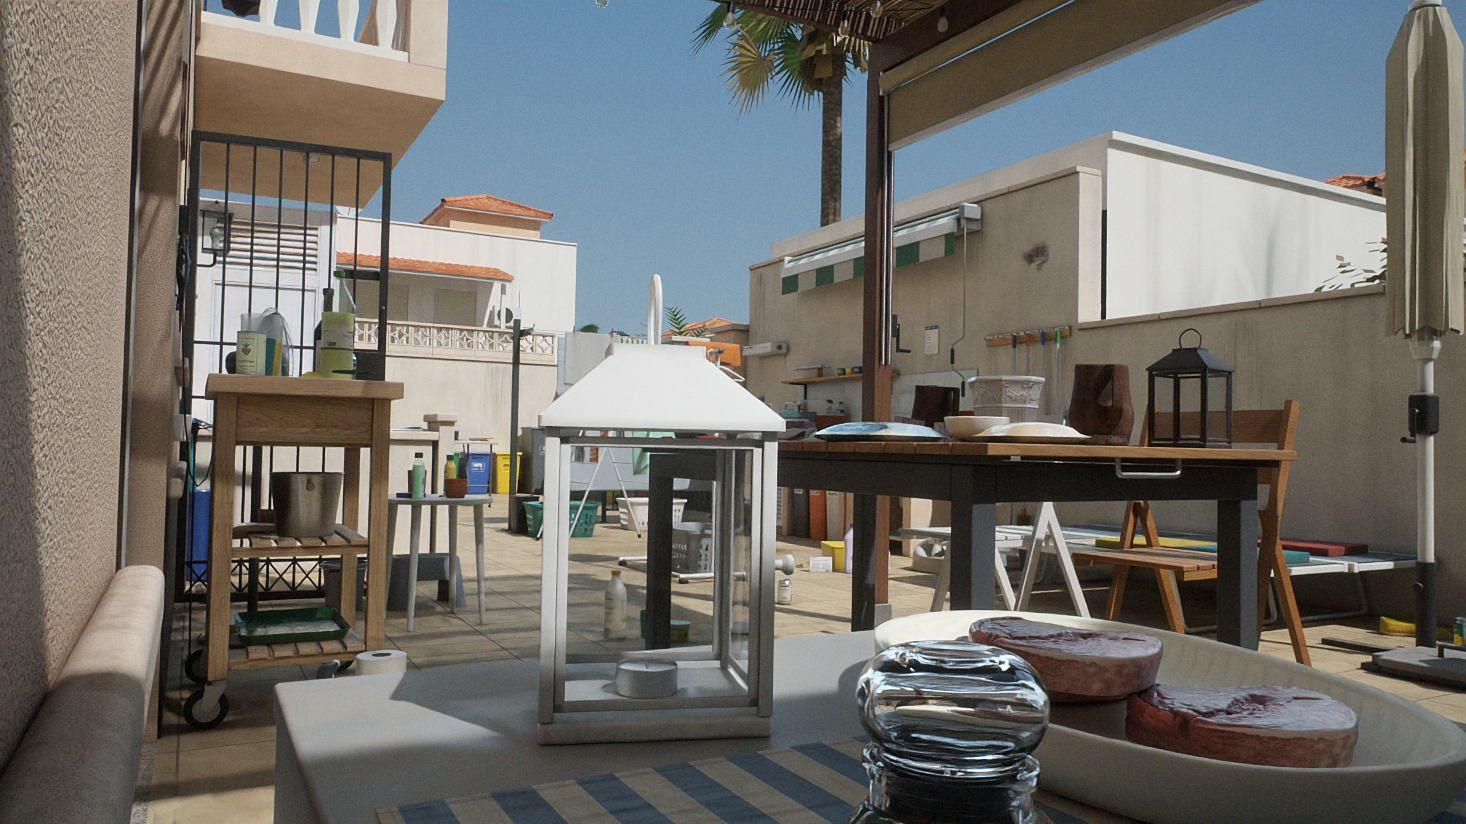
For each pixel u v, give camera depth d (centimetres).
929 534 313.1
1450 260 354.3
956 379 716.3
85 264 50.2
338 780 47.3
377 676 68.3
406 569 424.3
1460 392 431.8
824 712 61.2
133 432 233.4
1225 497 215.1
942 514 685.4
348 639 268.6
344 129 616.6
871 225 413.0
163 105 237.5
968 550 180.6
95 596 62.4
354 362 311.5
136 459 233.6
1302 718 47.4
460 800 44.7
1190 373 214.5
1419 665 321.6
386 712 59.3
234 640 342.2
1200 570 236.6
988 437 191.1
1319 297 484.9
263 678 297.6
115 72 63.0
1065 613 448.0
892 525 747.9
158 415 235.9
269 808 193.1
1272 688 54.1
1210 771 40.2
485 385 1431.4
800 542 763.0
